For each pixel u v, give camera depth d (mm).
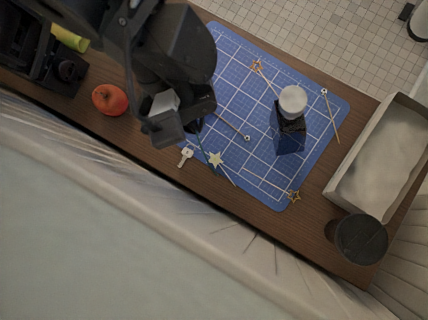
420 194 733
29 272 91
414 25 1387
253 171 543
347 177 505
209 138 553
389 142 509
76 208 159
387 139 511
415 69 1424
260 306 172
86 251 119
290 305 188
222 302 146
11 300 80
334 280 548
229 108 560
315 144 545
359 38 1453
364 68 1433
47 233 117
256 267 211
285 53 574
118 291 104
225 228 417
